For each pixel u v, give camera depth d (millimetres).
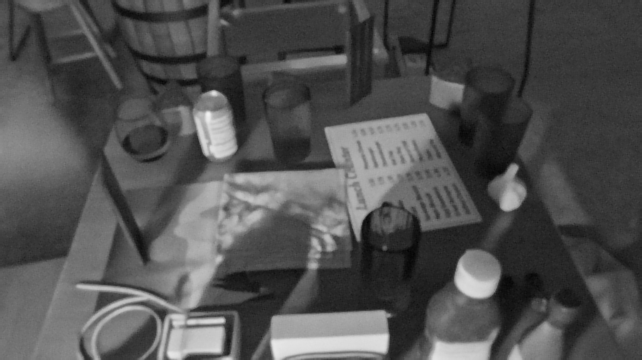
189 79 2186
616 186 1861
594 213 1775
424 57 2506
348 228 799
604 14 2748
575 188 1862
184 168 914
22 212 1887
